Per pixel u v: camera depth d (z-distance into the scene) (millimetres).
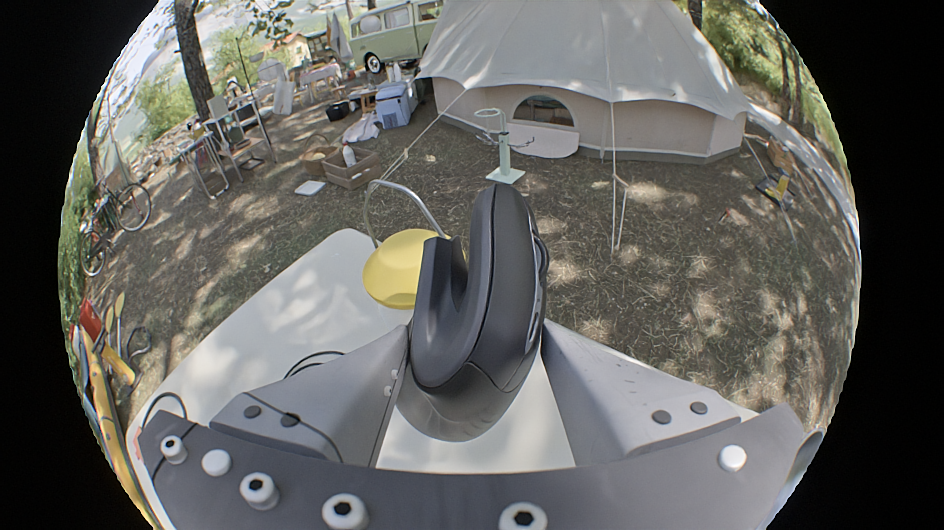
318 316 377
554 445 236
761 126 3125
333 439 53
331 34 3352
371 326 357
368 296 393
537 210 1705
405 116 3117
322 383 71
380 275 207
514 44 2047
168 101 6650
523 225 112
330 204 2063
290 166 2845
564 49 1857
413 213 1825
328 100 5581
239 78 8895
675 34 1638
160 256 2016
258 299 413
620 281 1257
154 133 6117
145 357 1178
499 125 2404
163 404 276
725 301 1073
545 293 126
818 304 868
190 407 279
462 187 1986
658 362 956
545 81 1893
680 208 1596
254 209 2245
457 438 120
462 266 153
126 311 1520
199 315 1398
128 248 2429
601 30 1726
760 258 1211
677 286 1187
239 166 3248
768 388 734
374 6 9170
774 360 802
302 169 2701
